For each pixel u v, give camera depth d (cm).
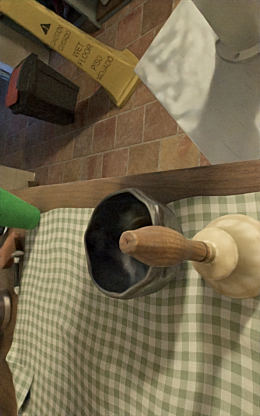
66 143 224.8
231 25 36.7
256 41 39.5
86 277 41.4
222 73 44.7
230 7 33.9
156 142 152.0
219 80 44.9
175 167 140.1
